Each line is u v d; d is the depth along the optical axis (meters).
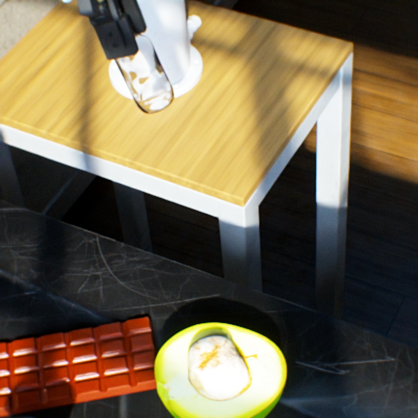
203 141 1.339
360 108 2.539
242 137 1.340
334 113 1.513
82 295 1.012
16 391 0.936
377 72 2.625
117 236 2.310
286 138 1.335
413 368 0.930
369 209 2.314
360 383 0.923
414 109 2.524
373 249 2.236
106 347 0.958
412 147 2.437
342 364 0.938
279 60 1.439
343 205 1.670
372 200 2.332
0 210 1.096
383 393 0.915
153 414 0.916
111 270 1.031
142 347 0.957
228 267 1.378
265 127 1.350
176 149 1.333
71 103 1.407
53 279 1.028
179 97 1.400
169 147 1.336
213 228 2.307
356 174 2.389
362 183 2.369
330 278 1.780
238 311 0.986
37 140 1.397
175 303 0.998
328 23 2.773
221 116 1.369
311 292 2.169
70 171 2.198
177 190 1.321
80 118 1.385
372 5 2.814
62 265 1.039
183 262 2.247
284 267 2.219
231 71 1.430
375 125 2.495
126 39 0.977
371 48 2.691
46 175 2.116
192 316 0.986
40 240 1.064
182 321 0.983
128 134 1.358
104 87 1.425
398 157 2.417
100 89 1.423
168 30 1.342
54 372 0.943
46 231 1.072
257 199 1.311
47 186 2.132
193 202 1.322
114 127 1.369
